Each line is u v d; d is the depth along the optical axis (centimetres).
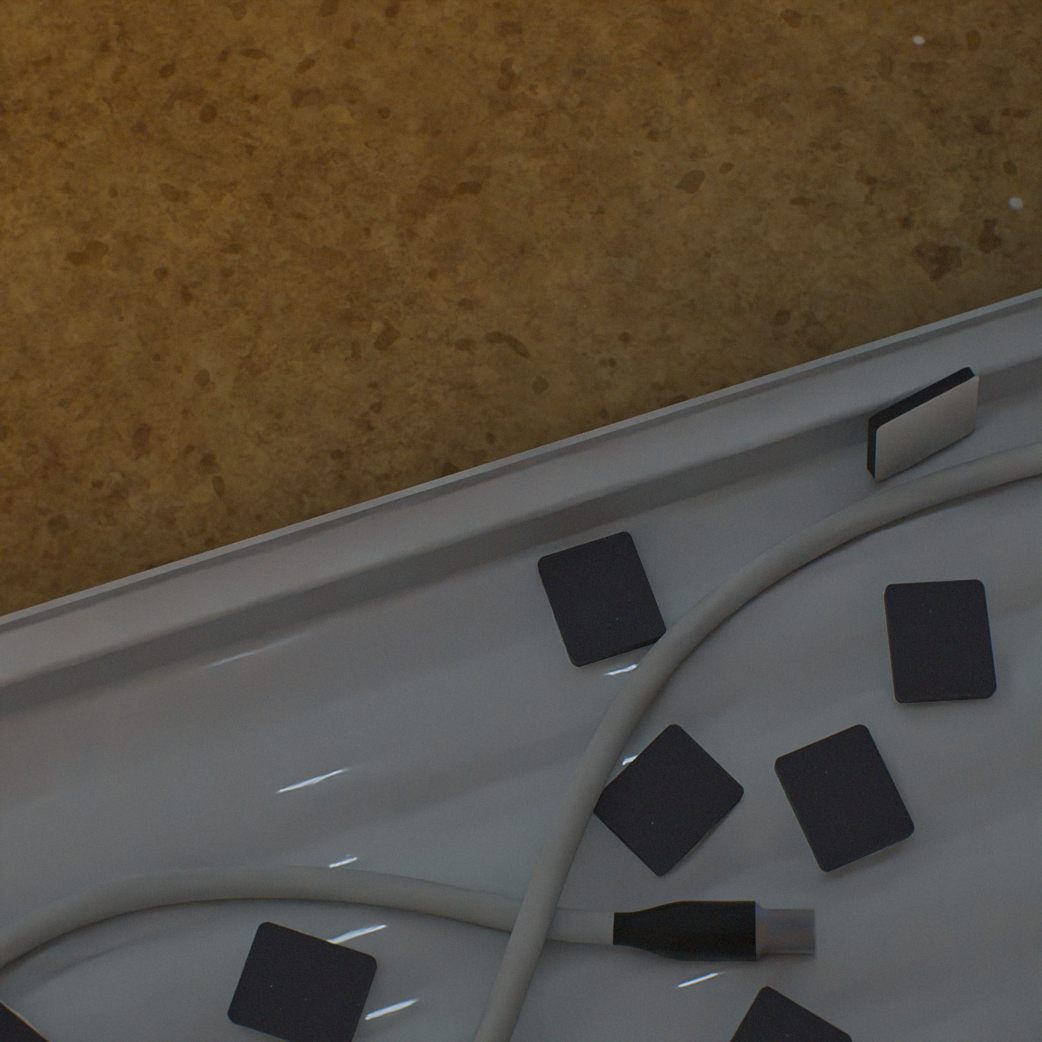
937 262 71.0
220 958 64.3
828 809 65.2
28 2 73.4
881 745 66.1
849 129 72.3
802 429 67.5
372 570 66.3
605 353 70.1
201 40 73.0
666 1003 64.0
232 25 73.2
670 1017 63.9
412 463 69.1
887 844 64.9
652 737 66.6
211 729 66.6
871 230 71.3
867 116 72.4
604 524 68.1
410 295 70.6
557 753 66.3
